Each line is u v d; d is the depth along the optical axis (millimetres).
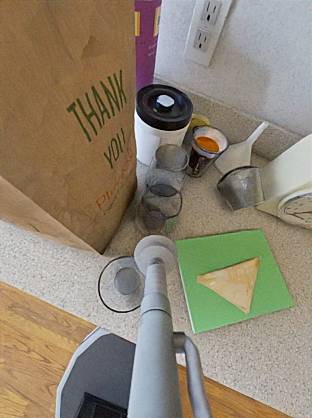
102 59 104
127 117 147
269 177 373
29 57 66
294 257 349
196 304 271
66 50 83
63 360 886
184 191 374
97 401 662
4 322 911
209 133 339
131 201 341
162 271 111
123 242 303
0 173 75
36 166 90
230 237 333
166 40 350
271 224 375
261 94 366
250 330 276
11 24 58
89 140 109
